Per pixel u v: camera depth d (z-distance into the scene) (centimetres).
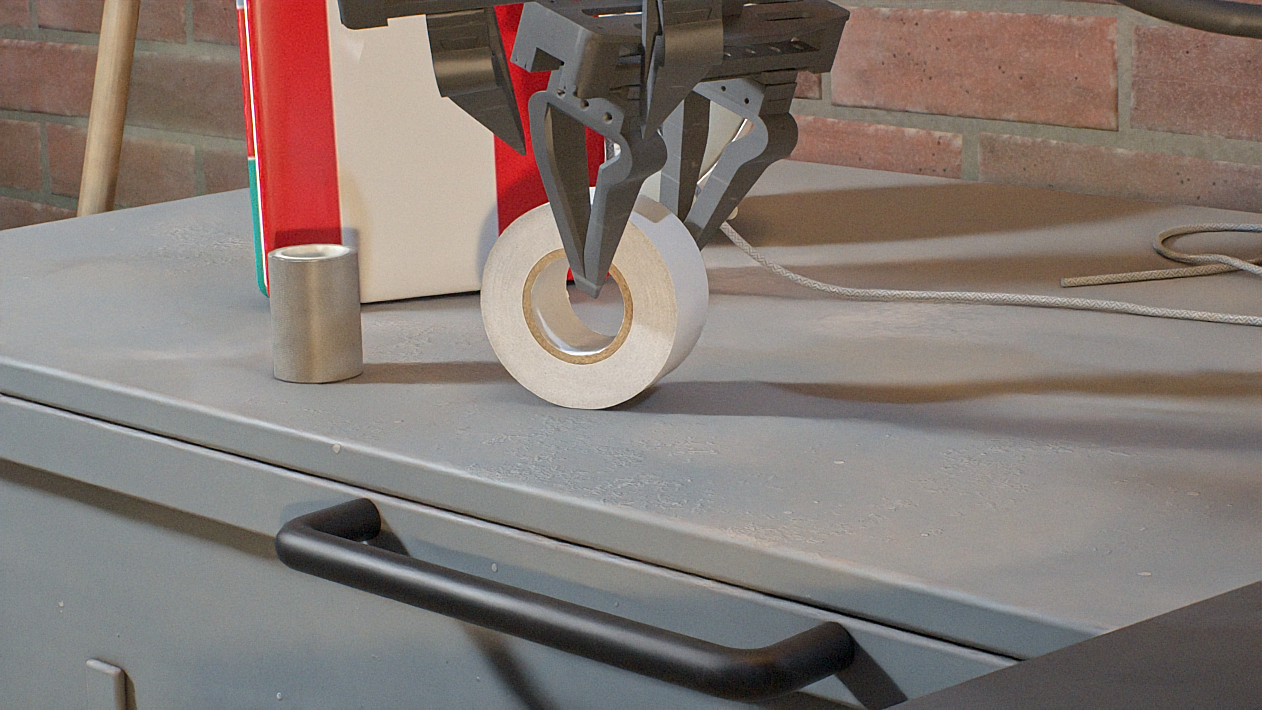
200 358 108.2
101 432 105.2
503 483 89.0
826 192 145.5
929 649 77.2
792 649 77.5
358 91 115.3
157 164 218.6
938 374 102.4
